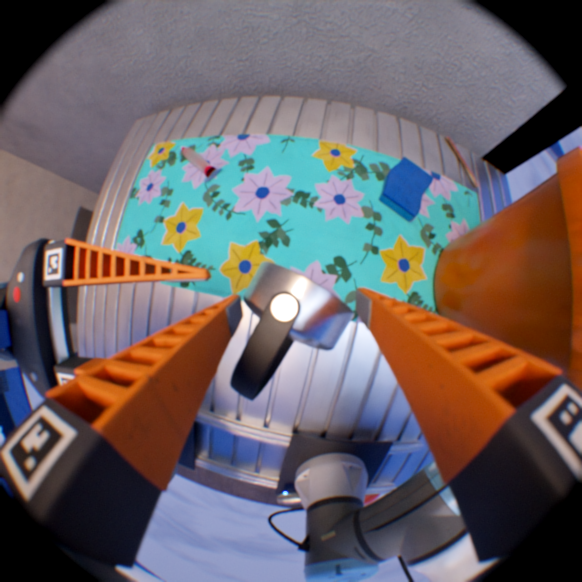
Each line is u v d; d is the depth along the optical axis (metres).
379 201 0.286
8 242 0.313
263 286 0.088
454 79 0.146
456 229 0.275
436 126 0.297
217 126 0.306
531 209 0.080
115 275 0.074
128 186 0.320
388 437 0.283
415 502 0.100
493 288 0.136
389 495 0.134
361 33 0.130
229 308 0.082
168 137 0.322
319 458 0.258
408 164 0.255
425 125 0.311
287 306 0.077
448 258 0.237
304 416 0.293
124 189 0.321
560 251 0.050
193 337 0.053
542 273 0.071
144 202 0.315
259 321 0.077
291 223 0.295
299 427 0.294
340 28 0.129
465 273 0.188
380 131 0.285
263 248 0.297
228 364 0.301
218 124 0.306
